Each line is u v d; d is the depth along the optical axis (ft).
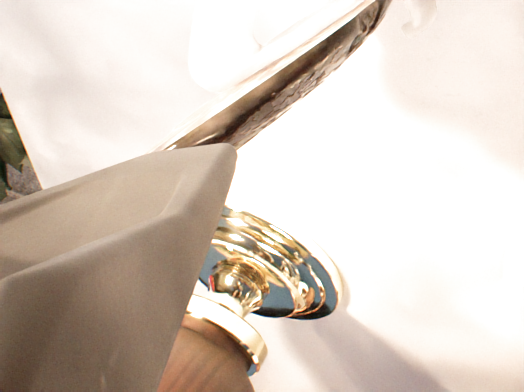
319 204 1.177
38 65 1.195
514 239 1.087
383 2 0.741
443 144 1.021
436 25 0.910
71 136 1.280
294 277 1.256
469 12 0.884
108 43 1.111
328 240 1.224
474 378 1.330
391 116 1.020
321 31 0.783
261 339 1.224
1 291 0.274
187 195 0.441
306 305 1.308
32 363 0.264
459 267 1.162
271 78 0.677
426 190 1.084
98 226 0.438
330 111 1.050
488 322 1.221
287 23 0.981
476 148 1.006
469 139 1.001
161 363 0.361
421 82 0.969
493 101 0.951
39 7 1.113
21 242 0.434
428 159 1.046
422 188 1.084
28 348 0.265
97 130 1.246
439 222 1.115
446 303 1.225
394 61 0.963
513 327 1.209
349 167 1.105
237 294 1.256
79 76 1.178
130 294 0.341
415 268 1.197
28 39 1.165
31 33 1.154
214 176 0.468
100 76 1.162
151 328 0.356
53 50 1.161
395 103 1.004
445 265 1.169
